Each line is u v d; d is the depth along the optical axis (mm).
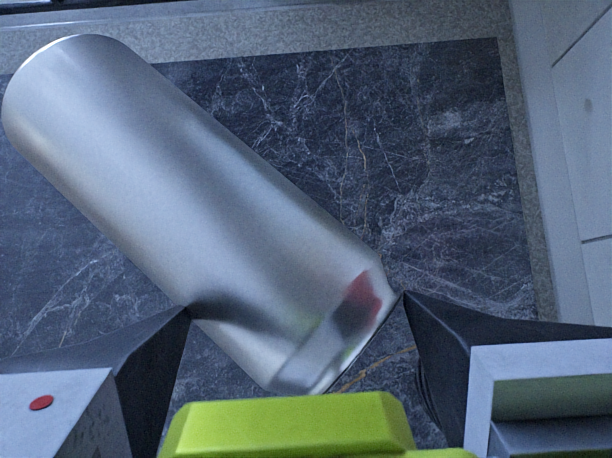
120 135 147
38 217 386
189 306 146
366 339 133
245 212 140
